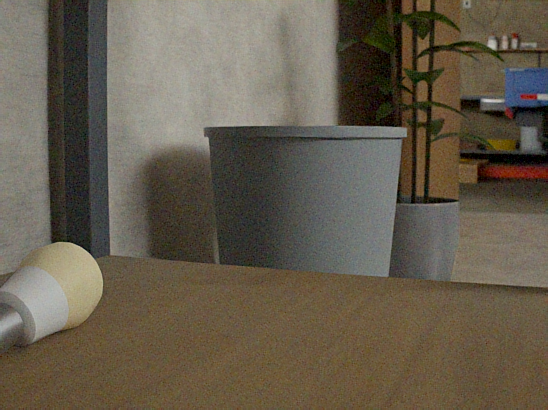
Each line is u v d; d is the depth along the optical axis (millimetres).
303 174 778
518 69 5040
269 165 785
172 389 338
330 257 800
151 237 921
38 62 690
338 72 1730
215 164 851
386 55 2260
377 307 507
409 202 1363
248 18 1191
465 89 8086
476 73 8016
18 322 384
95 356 388
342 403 321
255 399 326
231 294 550
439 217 1192
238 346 412
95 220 703
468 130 8124
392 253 1207
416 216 1185
